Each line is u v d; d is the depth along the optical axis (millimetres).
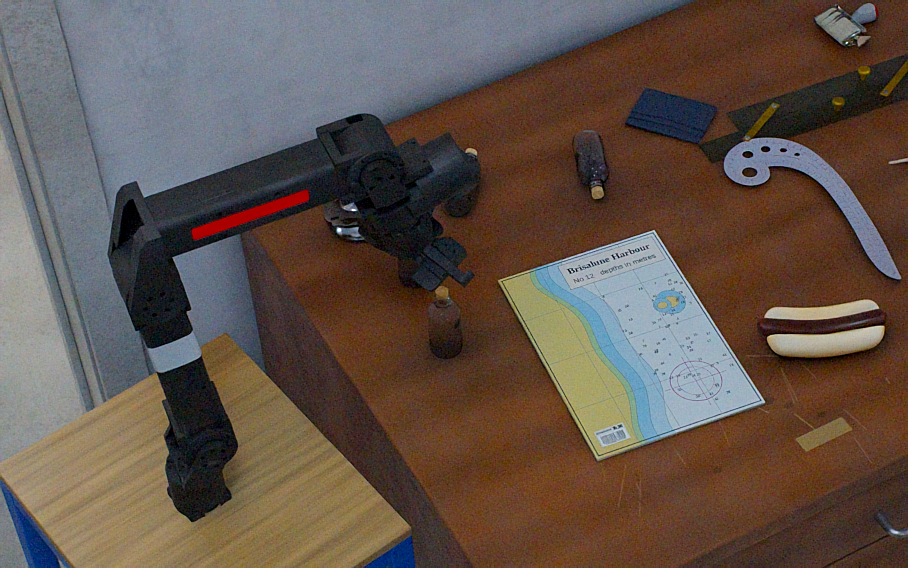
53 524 2307
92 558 2273
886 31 2774
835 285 2467
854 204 2544
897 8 2805
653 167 2618
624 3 2792
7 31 2304
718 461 2296
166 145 2550
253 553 2267
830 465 2286
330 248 2546
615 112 2691
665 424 2329
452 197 2173
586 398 2359
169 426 2283
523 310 2456
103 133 2488
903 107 2672
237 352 2467
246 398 2418
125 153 2526
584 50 2777
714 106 2679
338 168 2017
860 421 2326
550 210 2574
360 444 2534
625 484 2279
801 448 2303
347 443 2599
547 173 2620
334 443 2671
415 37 2639
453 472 2301
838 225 2534
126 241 2049
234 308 2806
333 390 2554
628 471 2291
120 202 2012
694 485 2274
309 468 2343
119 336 2711
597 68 2752
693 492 2268
